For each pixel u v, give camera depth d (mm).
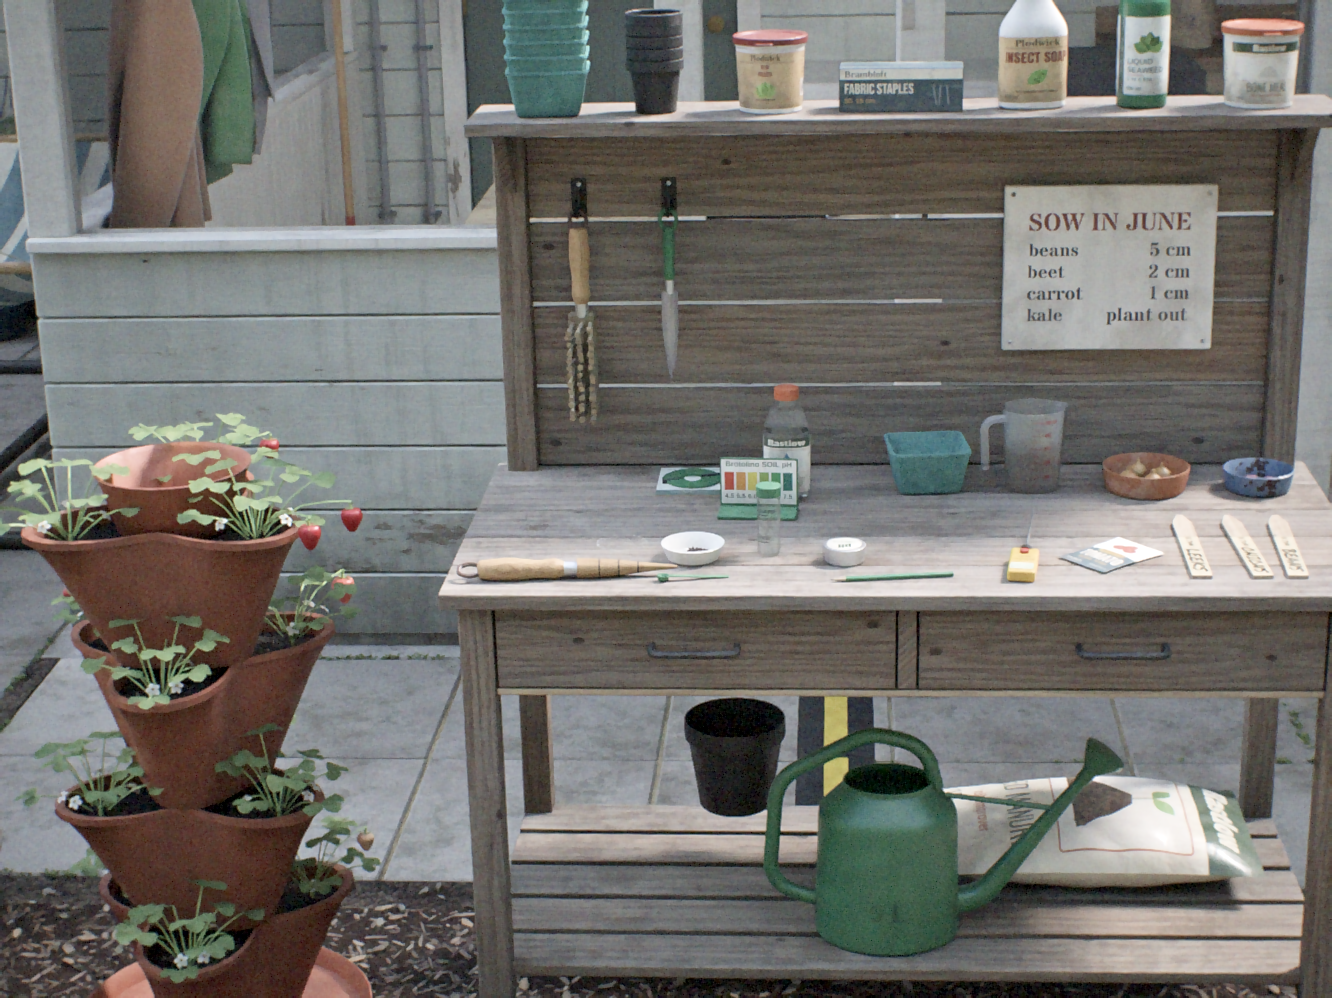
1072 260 3305
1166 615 2930
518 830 4107
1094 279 3312
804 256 3347
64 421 4846
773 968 3154
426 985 3602
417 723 4568
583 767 4353
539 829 3578
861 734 3151
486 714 3035
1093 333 3337
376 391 4777
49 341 4792
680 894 3363
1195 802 3417
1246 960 3137
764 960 3173
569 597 2950
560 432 3457
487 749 3051
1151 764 4303
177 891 3313
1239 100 3132
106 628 3191
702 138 3303
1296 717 4477
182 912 3329
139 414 4829
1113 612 2934
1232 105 3144
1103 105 3189
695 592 2946
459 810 4190
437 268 4686
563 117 3198
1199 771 4268
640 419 3442
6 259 6563
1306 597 2882
